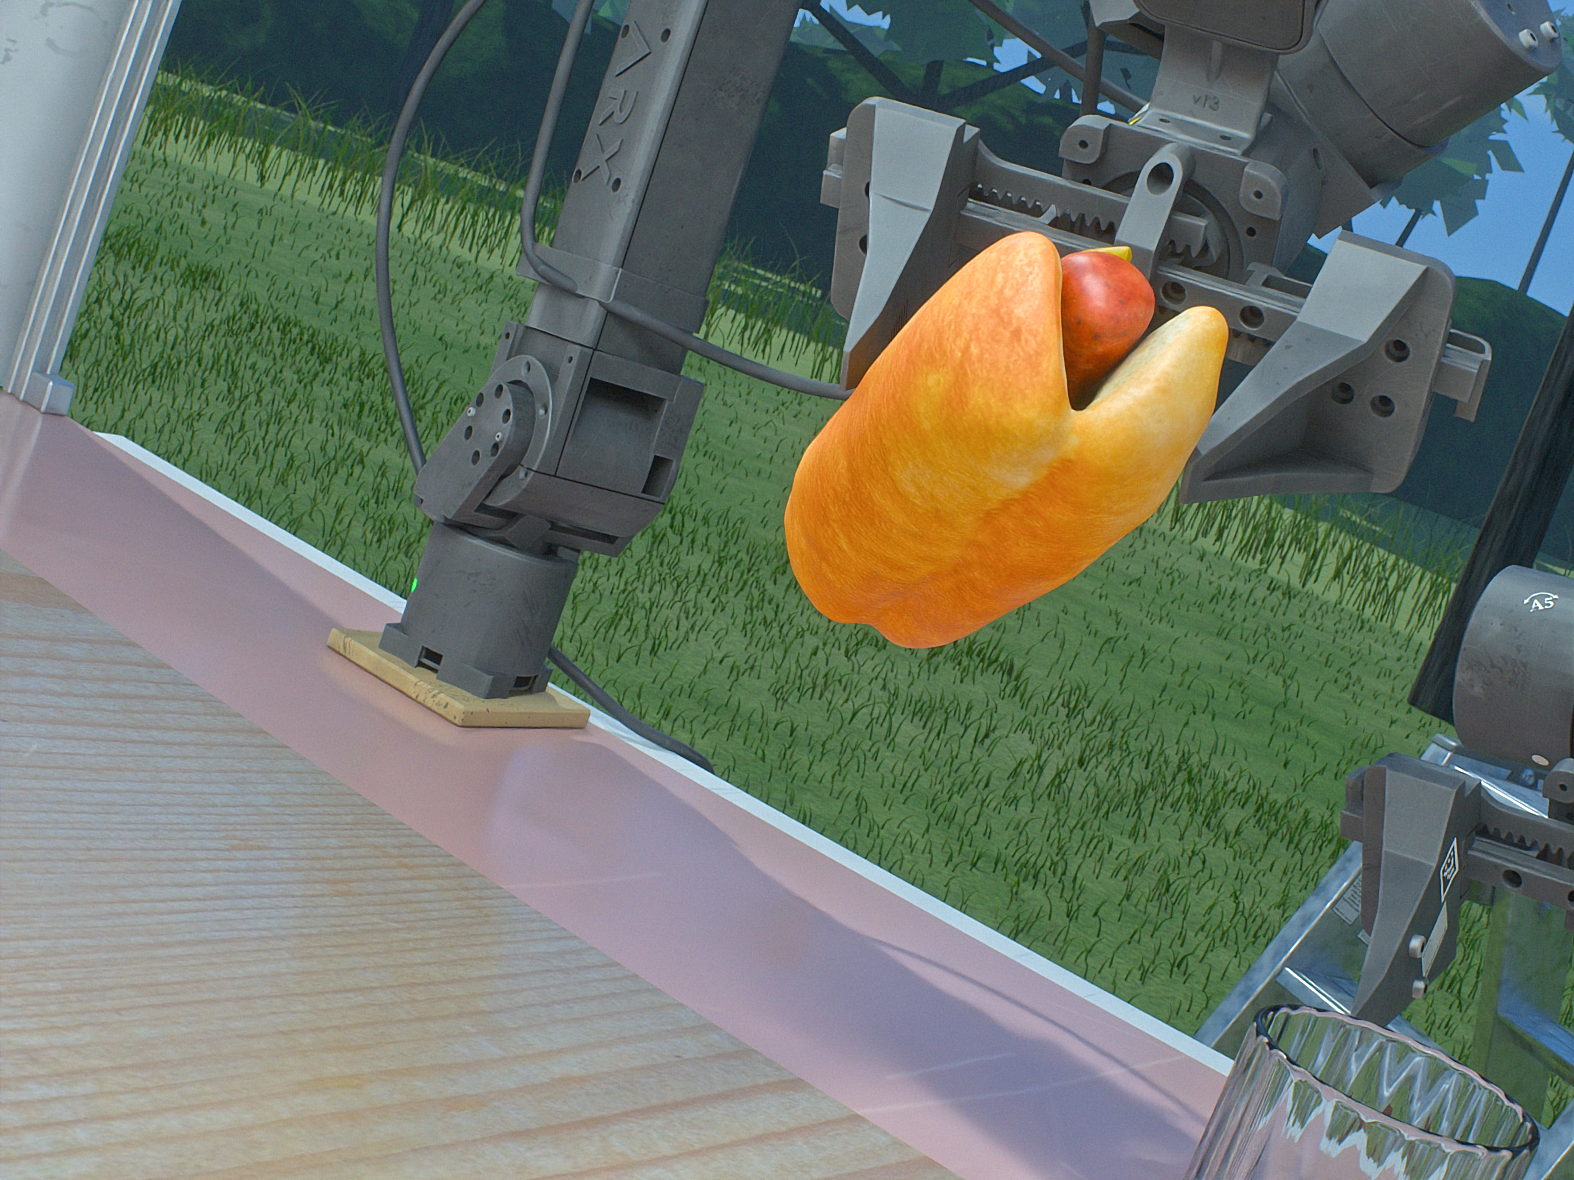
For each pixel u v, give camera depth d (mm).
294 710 740
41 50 1030
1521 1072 2002
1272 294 490
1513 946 1948
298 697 757
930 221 488
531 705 833
